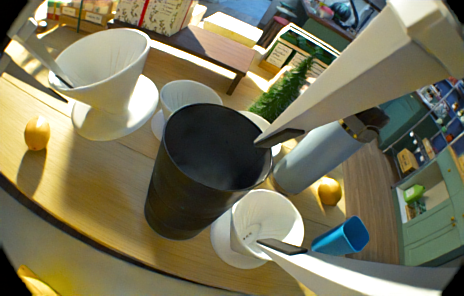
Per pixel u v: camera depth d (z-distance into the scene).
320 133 0.353
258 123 0.453
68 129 0.344
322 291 0.053
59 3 0.461
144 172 0.367
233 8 3.842
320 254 0.079
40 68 0.385
